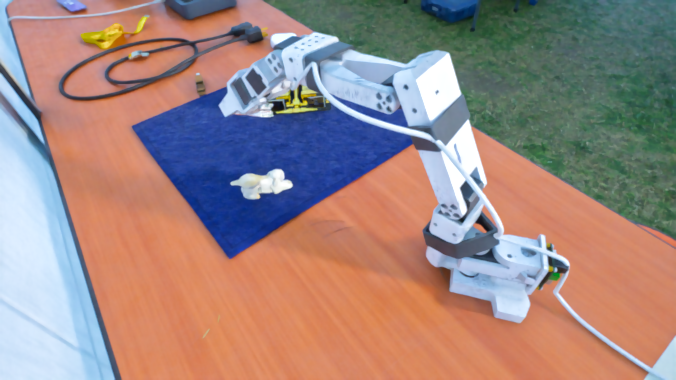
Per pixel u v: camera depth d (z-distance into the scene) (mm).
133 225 493
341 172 546
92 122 655
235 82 439
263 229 477
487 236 355
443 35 2469
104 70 782
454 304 406
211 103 679
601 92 1941
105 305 415
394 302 409
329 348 377
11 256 366
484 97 1960
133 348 382
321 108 645
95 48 854
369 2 2893
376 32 2526
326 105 642
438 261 403
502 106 1900
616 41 2351
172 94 711
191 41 836
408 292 417
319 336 386
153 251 464
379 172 550
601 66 2146
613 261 437
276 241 469
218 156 578
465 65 2193
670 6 2672
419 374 358
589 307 399
